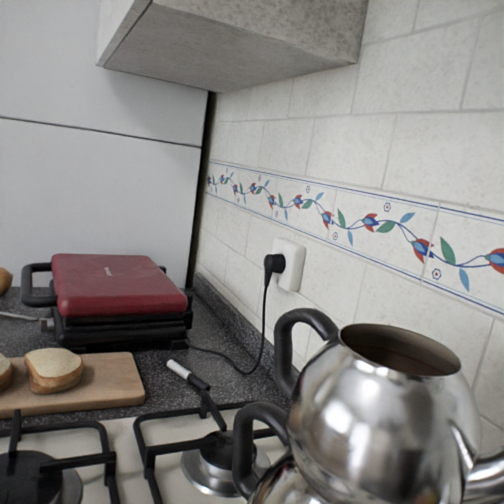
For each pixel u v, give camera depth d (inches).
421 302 20.00
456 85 18.63
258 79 34.55
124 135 46.66
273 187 33.87
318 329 12.87
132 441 22.16
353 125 25.11
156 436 22.86
